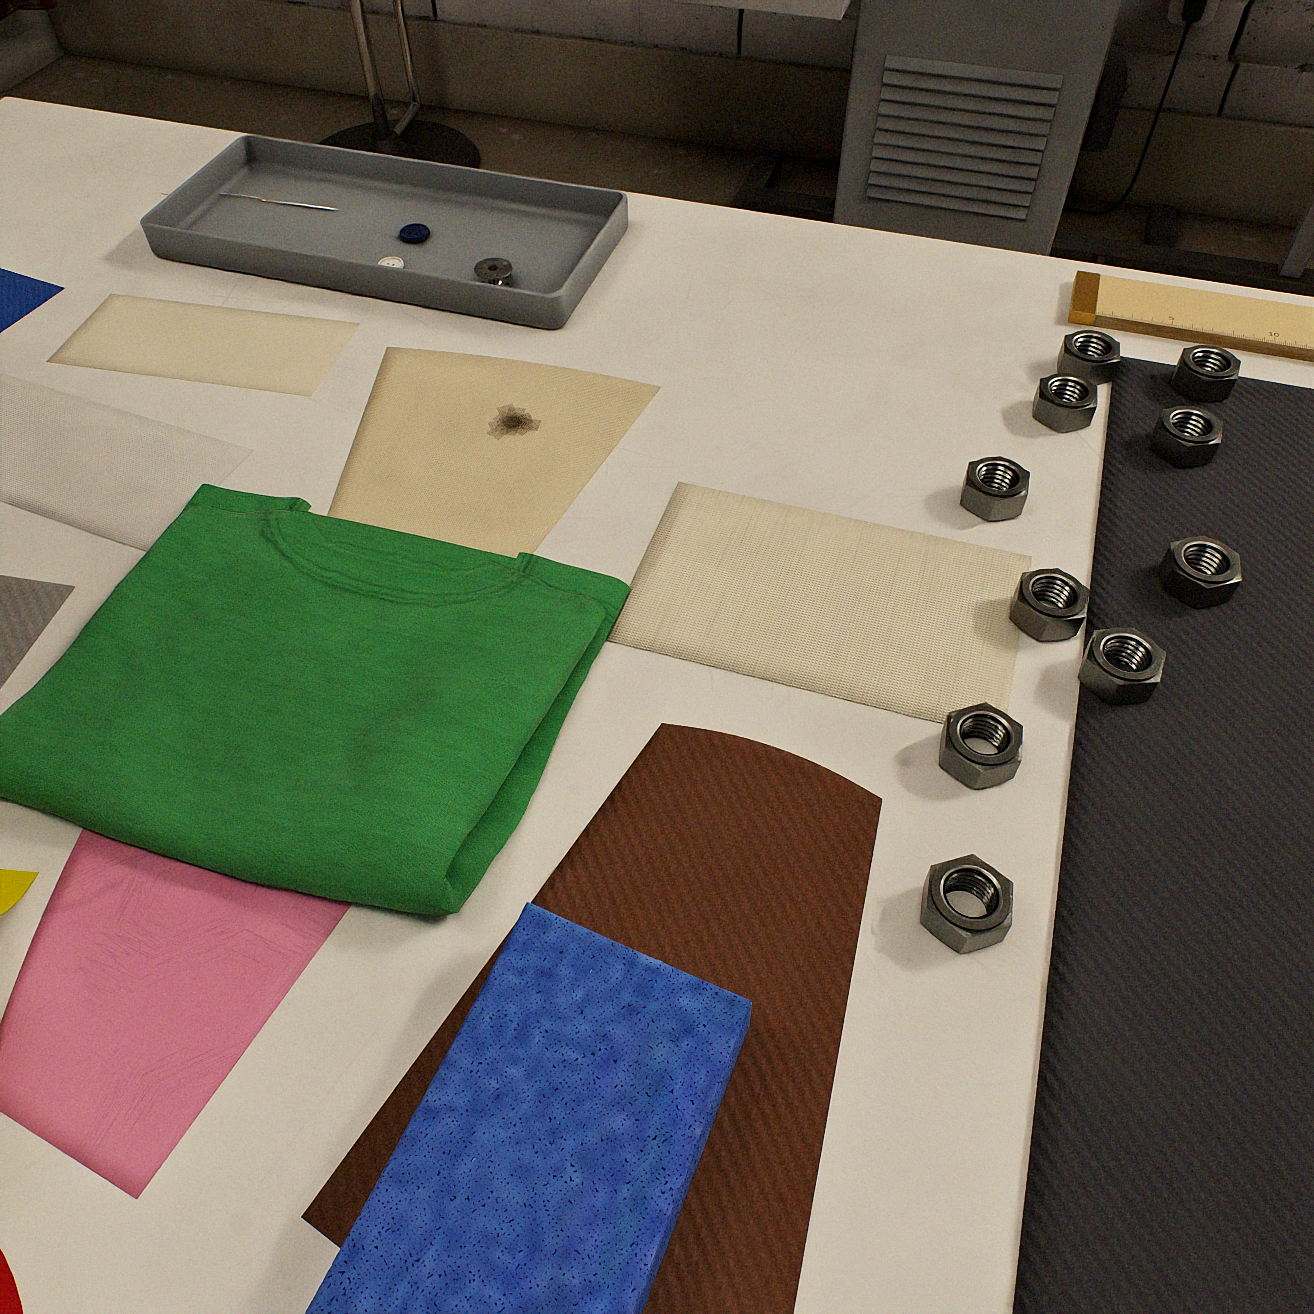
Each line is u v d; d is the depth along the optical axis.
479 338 0.572
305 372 0.555
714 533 0.475
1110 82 2.029
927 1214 0.303
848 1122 0.318
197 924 0.361
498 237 0.630
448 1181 0.285
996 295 0.590
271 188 0.671
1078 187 2.393
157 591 0.445
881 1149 0.314
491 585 0.450
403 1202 0.282
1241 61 2.132
